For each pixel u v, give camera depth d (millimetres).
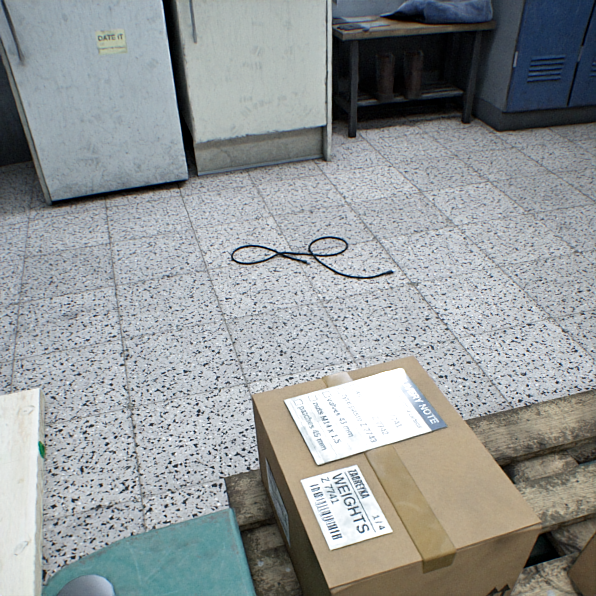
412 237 2037
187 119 2422
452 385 1489
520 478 1114
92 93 2060
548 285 1798
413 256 1946
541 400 1439
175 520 1221
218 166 2479
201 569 598
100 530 1210
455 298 1764
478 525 753
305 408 915
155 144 2246
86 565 606
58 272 1952
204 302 1796
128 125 2171
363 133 2766
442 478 810
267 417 907
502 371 1521
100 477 1311
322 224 2128
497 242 1993
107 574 598
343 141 2699
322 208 2218
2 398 1448
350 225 2115
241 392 1498
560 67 2548
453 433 869
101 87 2056
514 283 1811
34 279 1926
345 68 2808
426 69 2912
